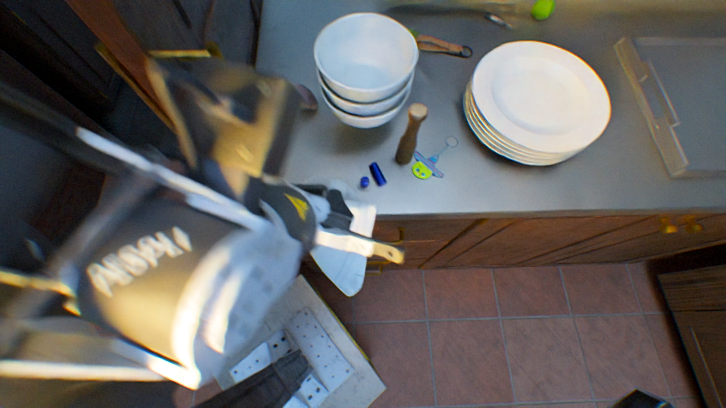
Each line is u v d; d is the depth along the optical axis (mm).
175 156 143
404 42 473
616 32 693
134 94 1651
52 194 1201
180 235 113
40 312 165
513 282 1339
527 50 582
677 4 730
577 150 516
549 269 1361
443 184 550
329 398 763
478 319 1285
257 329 816
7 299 113
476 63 652
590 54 668
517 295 1319
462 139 584
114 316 107
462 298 1310
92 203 1388
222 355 128
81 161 111
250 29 644
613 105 620
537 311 1298
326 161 562
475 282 1335
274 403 438
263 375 445
